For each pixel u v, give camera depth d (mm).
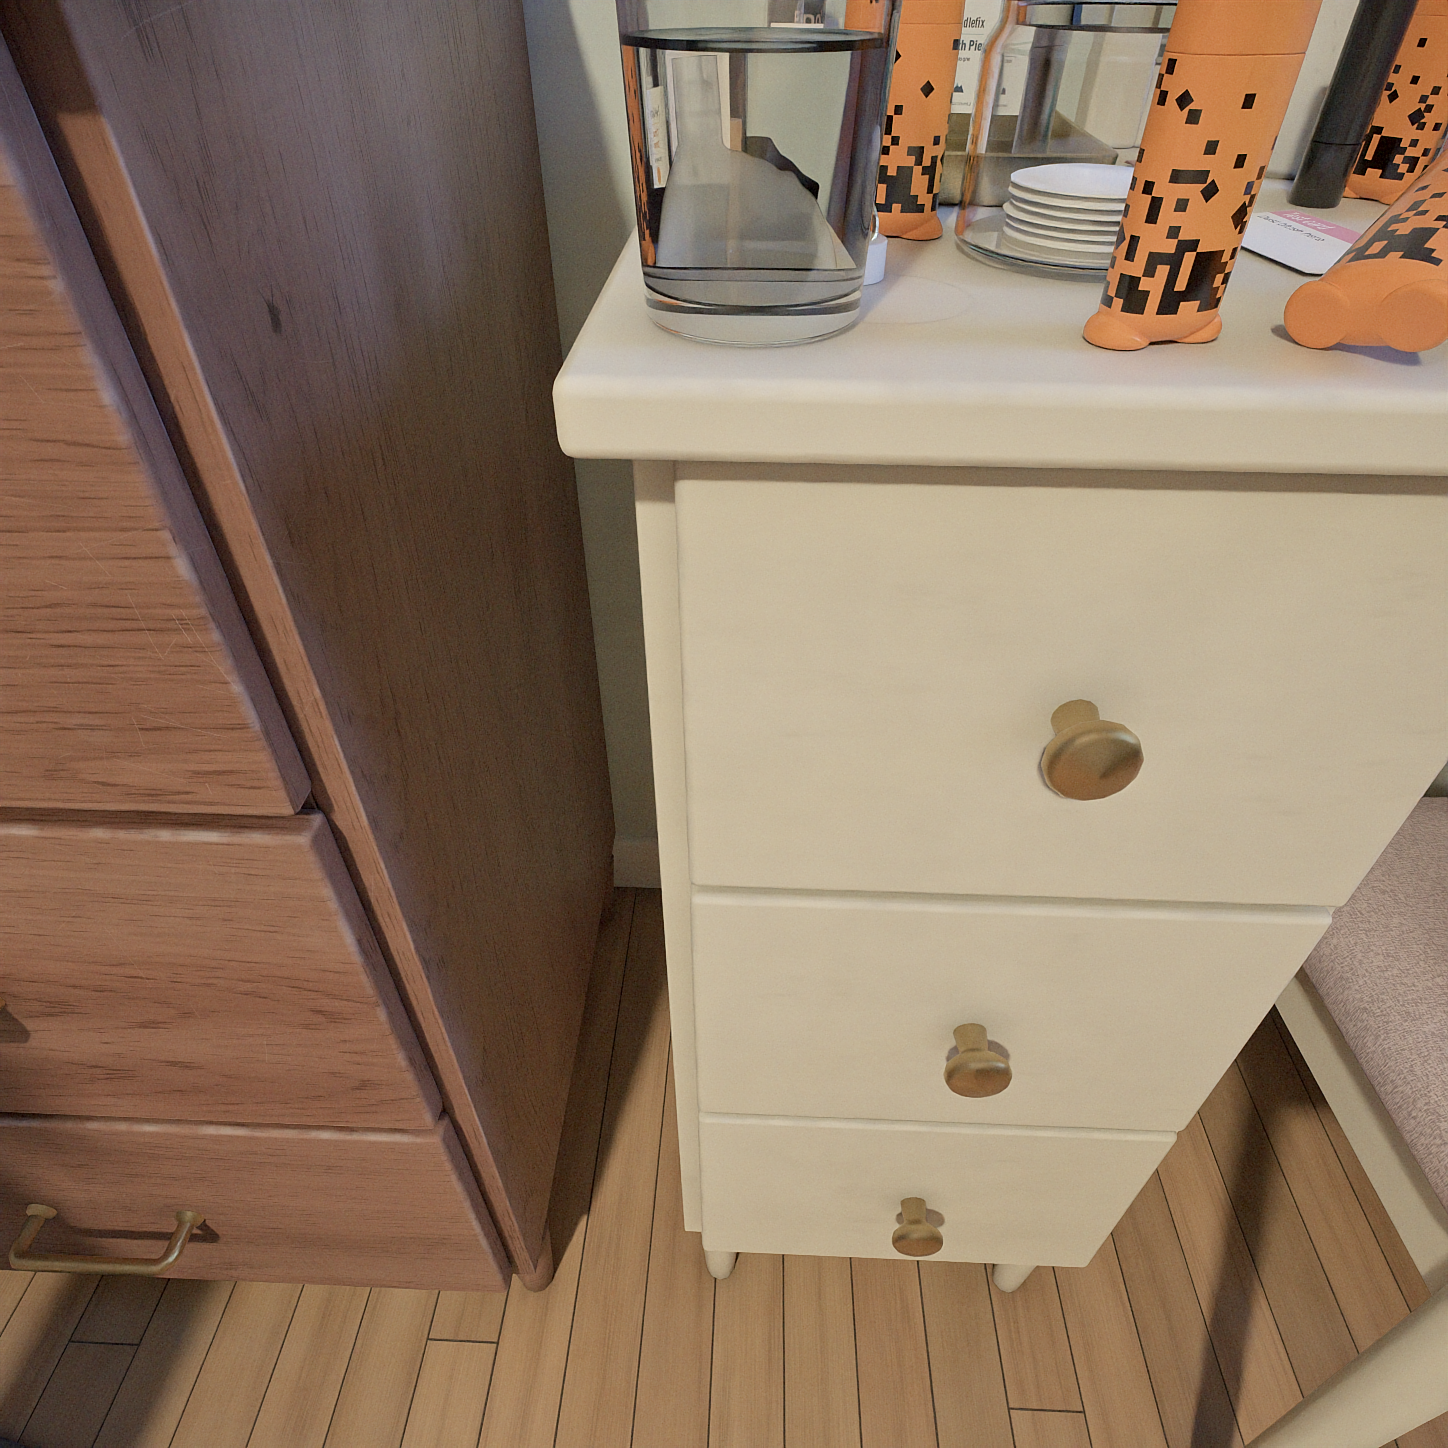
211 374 242
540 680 627
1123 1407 688
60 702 292
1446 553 259
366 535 341
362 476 336
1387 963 467
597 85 570
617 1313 735
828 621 283
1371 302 224
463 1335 723
